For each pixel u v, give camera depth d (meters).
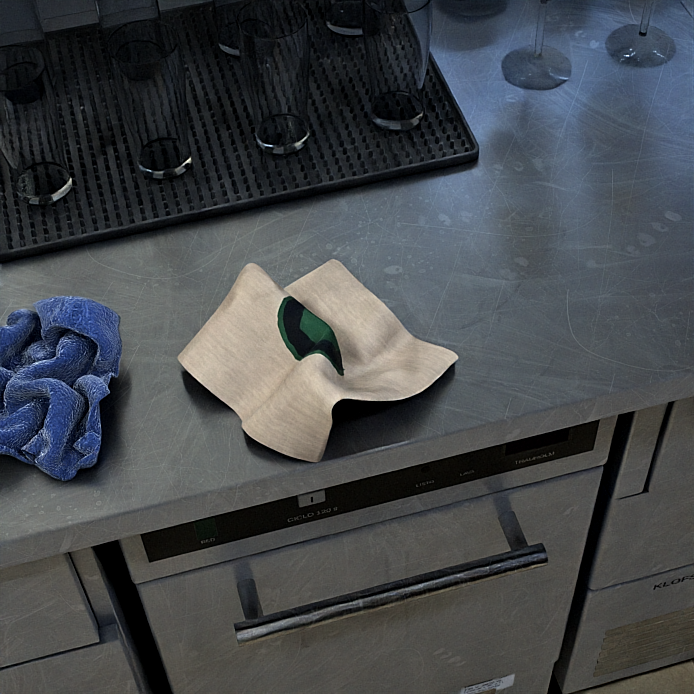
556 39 1.249
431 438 0.951
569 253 1.065
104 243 1.089
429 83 1.206
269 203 1.109
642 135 1.156
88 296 1.050
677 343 1.000
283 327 0.957
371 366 0.991
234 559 1.141
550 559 1.309
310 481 0.950
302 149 1.152
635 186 1.114
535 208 1.100
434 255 1.068
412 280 1.051
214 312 1.035
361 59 1.232
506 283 1.046
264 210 1.109
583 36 1.251
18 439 0.936
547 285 1.043
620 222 1.087
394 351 1.000
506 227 1.087
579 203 1.103
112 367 0.974
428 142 1.149
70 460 0.936
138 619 1.400
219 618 1.211
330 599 1.149
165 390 0.985
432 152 1.144
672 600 1.518
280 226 1.095
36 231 1.095
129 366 1.001
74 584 1.027
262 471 0.934
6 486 0.933
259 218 1.102
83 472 0.939
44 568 0.996
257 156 1.147
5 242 1.087
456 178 1.127
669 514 1.339
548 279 1.047
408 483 1.114
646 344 1.000
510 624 1.406
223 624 1.222
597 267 1.054
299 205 1.111
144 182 1.130
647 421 1.178
